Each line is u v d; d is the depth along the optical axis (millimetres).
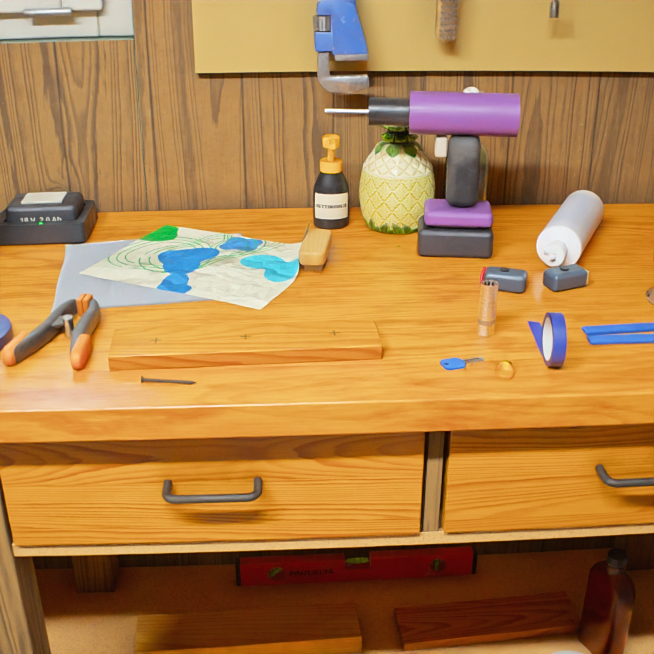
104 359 1049
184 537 1078
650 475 1080
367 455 1043
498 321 1140
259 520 1073
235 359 1033
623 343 1084
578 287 1227
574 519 1101
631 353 1065
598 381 1006
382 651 1590
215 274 1266
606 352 1067
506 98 1240
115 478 1037
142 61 1408
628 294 1214
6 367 1031
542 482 1074
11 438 963
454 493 1073
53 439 966
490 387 994
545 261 1258
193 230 1423
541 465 1063
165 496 1015
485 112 1237
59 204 1372
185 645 1549
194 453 1028
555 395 980
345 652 1583
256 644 1554
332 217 1416
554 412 988
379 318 1147
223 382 1003
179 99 1437
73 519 1058
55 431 962
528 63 1426
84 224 1368
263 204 1519
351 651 1584
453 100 1241
